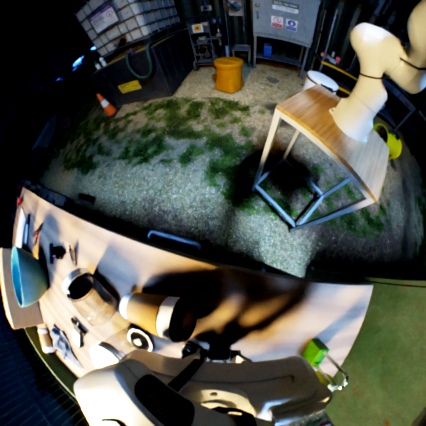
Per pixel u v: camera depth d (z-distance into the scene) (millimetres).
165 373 83
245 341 174
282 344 163
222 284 202
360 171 296
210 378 82
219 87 1479
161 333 139
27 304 127
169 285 210
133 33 696
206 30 994
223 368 99
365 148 309
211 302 197
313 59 1189
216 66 1175
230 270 205
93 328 201
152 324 142
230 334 180
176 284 210
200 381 78
